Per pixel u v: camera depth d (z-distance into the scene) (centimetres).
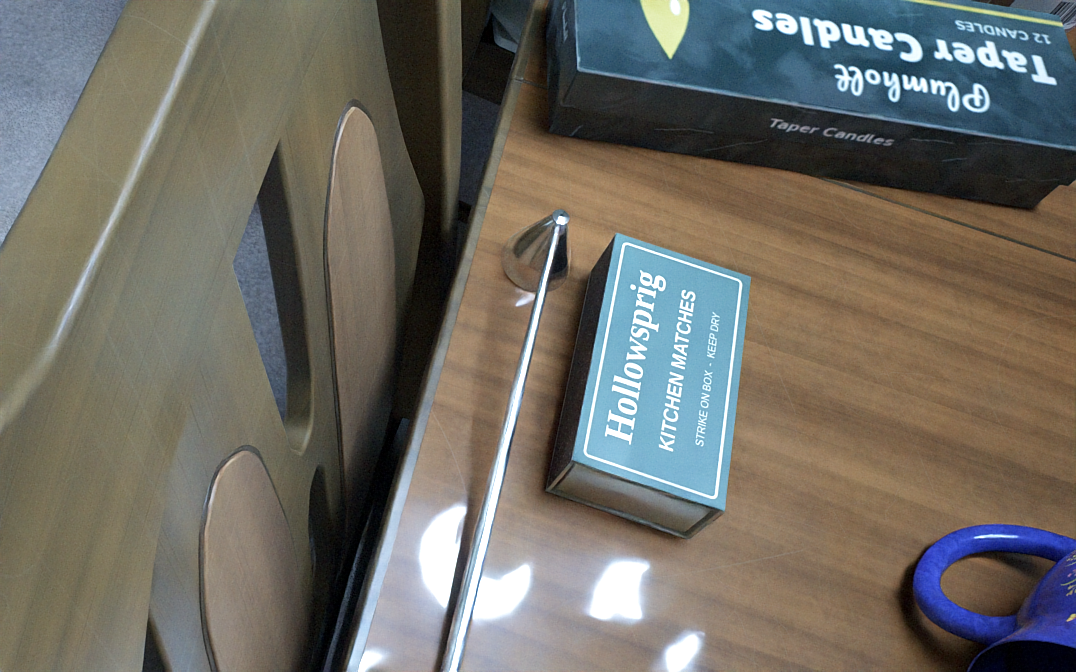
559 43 61.0
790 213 60.7
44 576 20.6
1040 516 53.3
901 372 56.4
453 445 51.3
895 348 57.1
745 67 58.1
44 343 20.5
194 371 27.9
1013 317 59.0
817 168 61.7
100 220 22.4
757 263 58.7
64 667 21.8
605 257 54.6
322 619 69.1
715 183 61.1
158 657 30.3
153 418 25.5
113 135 23.9
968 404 55.9
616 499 49.6
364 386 54.9
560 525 50.0
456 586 48.0
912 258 60.2
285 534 43.1
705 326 52.0
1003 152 58.9
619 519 50.5
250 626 39.4
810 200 61.3
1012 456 54.7
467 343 54.1
